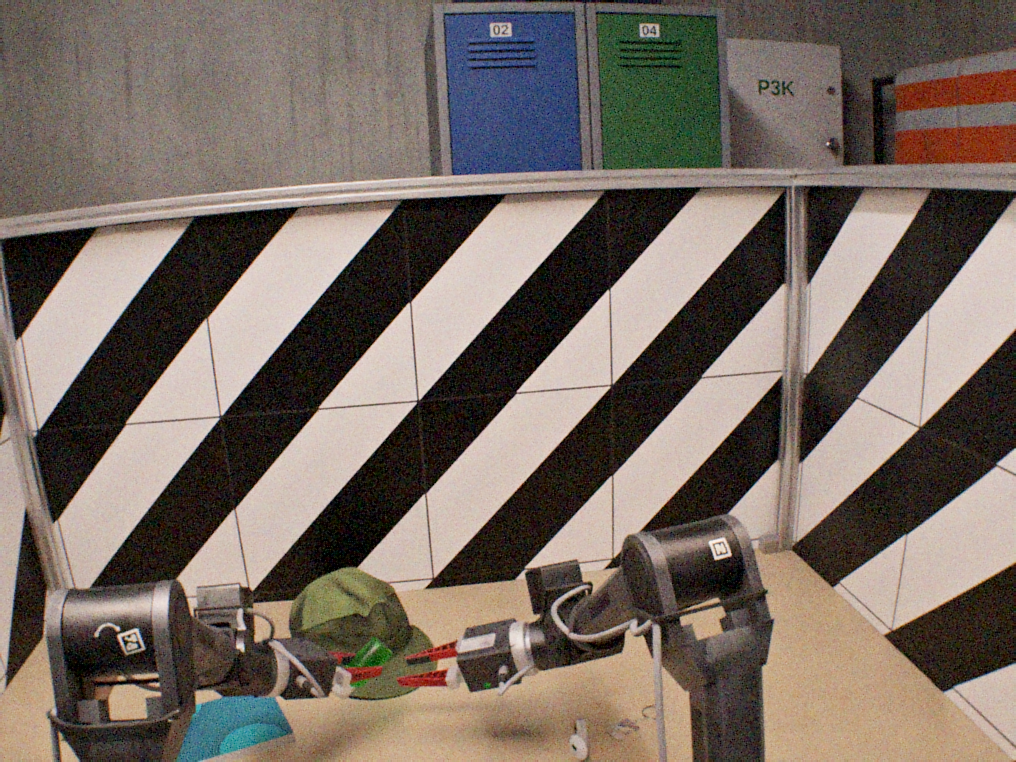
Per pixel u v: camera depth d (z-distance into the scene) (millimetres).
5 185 1732
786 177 1211
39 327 1131
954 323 878
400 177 1875
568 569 842
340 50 1782
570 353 1257
